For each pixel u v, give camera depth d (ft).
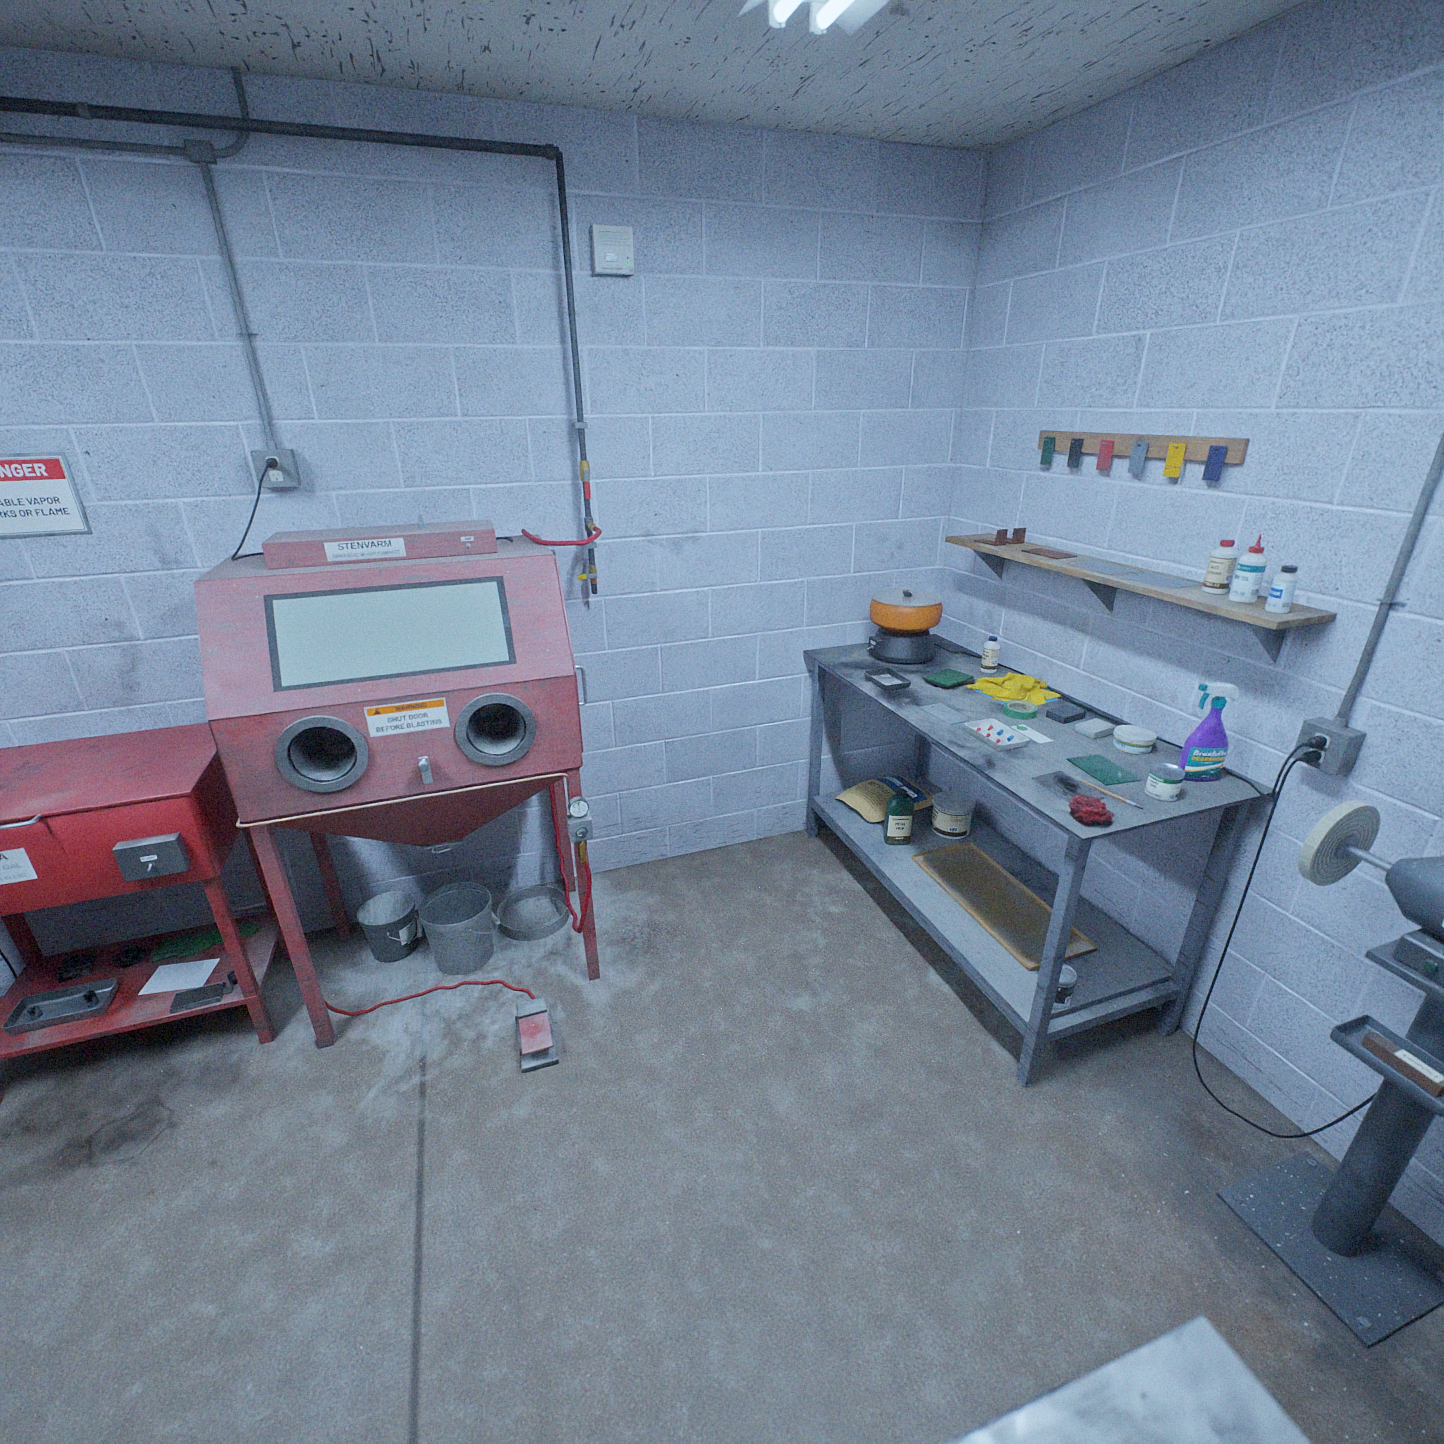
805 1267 5.429
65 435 6.442
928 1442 4.507
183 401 6.624
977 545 8.342
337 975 8.291
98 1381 4.844
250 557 6.902
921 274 8.416
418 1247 5.594
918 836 9.474
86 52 5.606
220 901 6.707
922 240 8.276
